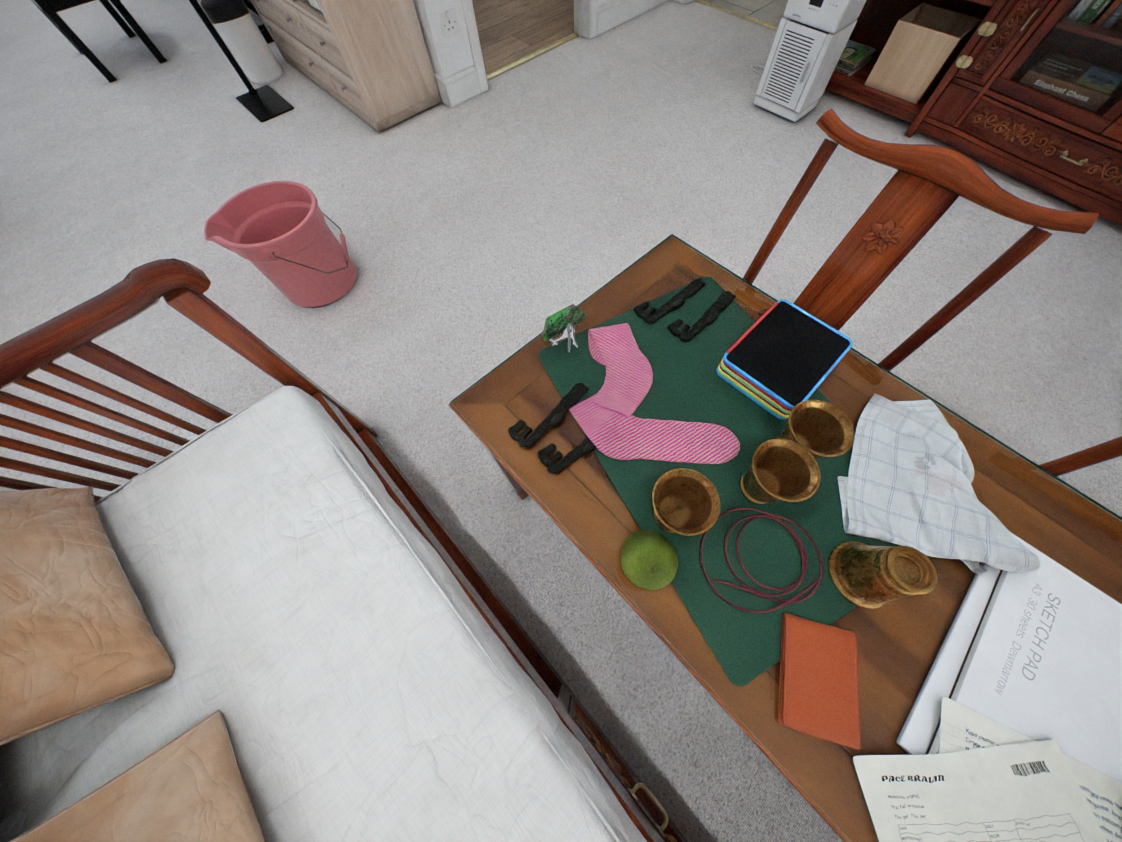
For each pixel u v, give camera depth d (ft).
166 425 4.095
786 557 1.672
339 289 4.710
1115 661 1.440
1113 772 1.306
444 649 1.923
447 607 2.041
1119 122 4.453
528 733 1.774
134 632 1.852
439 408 4.100
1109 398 3.949
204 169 6.062
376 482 2.535
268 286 4.936
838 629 1.526
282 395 2.628
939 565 1.667
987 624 1.501
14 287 5.041
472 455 3.857
